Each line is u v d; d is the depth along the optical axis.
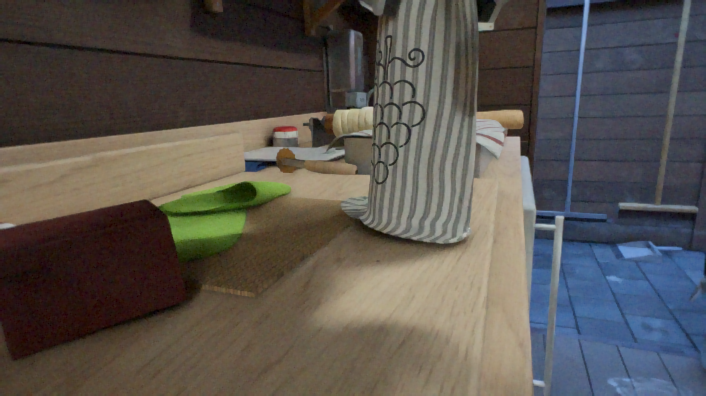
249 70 1.009
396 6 0.317
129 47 0.699
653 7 2.487
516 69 1.620
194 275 0.277
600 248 2.772
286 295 0.252
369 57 1.797
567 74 2.704
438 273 0.276
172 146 0.533
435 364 0.184
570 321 1.925
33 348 0.202
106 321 0.218
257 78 1.041
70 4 0.608
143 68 0.726
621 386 1.508
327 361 0.189
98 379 0.184
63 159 0.409
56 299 0.204
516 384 0.198
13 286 0.194
